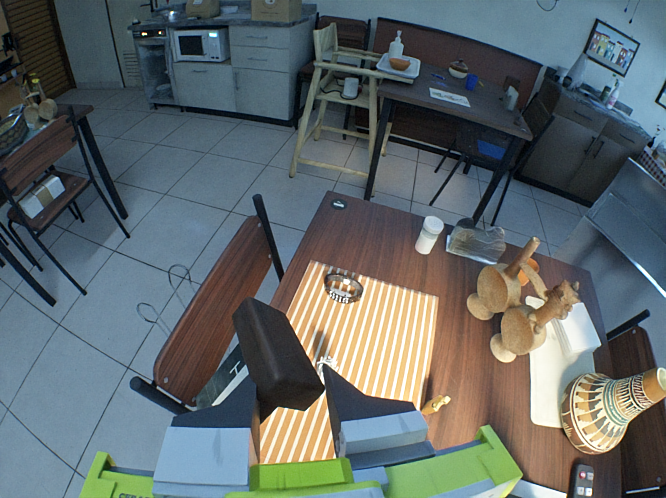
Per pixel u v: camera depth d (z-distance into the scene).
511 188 2.273
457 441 0.433
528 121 1.580
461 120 1.379
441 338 0.559
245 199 1.862
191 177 1.967
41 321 1.158
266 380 0.152
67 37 2.606
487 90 1.635
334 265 0.650
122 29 2.491
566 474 0.382
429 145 2.394
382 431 0.118
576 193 2.172
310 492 0.082
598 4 1.369
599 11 1.403
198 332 0.496
